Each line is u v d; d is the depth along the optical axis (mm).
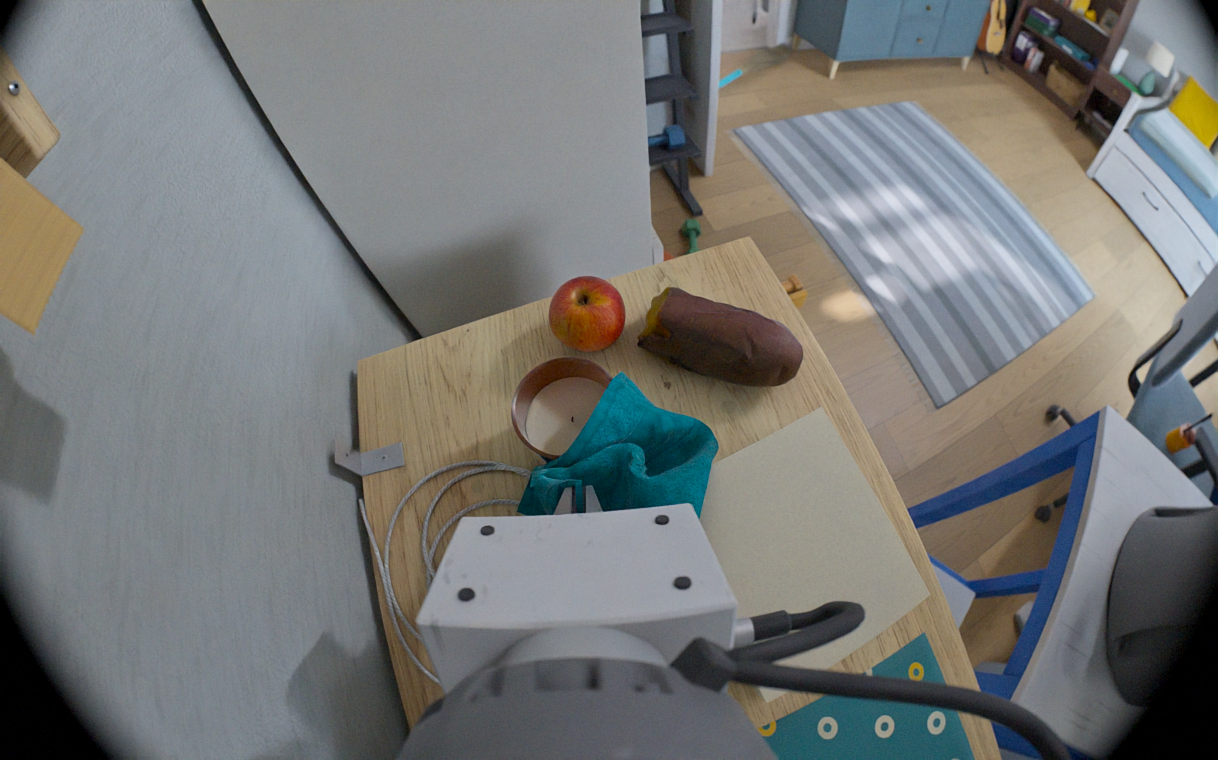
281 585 228
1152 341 1142
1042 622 244
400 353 453
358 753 196
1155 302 1240
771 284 456
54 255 68
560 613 122
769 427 374
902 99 2186
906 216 1658
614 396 314
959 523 1004
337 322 464
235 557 199
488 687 81
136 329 175
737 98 2219
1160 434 579
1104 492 276
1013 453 1076
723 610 120
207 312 248
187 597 146
